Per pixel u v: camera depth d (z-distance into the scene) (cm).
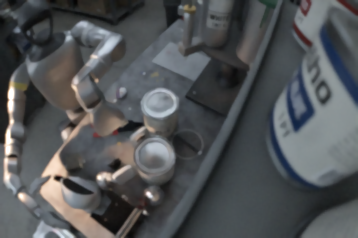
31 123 164.5
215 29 48.4
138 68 82.8
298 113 10.1
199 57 86.6
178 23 99.4
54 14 260.9
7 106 130.7
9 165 41.2
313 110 8.7
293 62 18.8
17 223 116.2
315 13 16.1
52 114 170.4
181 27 97.6
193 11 42.6
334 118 7.4
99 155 64.4
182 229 11.3
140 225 54.5
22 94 52.6
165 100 61.1
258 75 17.4
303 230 9.7
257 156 13.7
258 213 11.8
